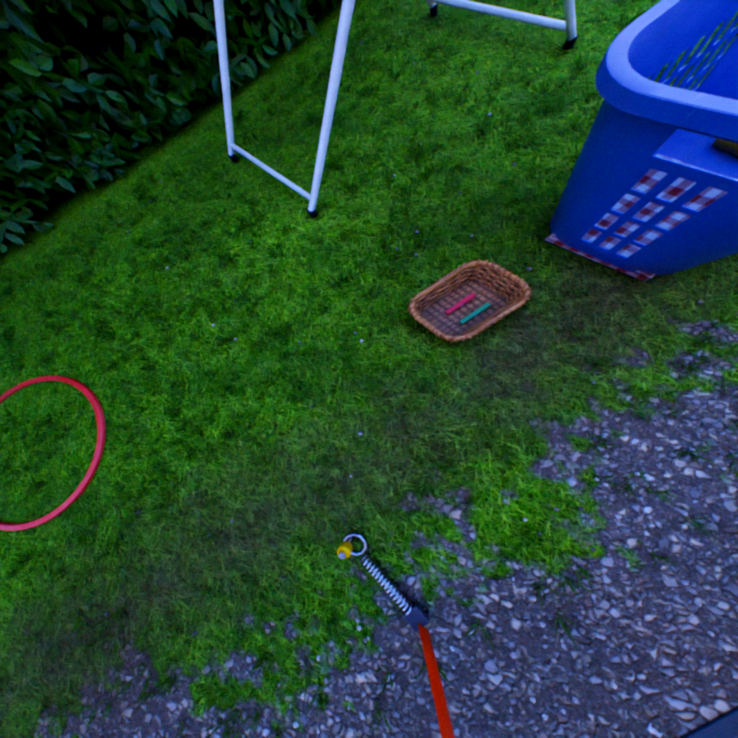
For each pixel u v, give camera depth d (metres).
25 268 0.827
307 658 0.402
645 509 0.360
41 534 0.563
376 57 0.718
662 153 0.476
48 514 0.565
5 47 0.565
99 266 0.750
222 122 0.796
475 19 0.672
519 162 0.539
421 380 0.471
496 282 0.460
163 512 0.515
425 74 0.661
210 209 0.708
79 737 0.444
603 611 0.344
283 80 0.783
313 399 0.506
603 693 0.325
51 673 0.482
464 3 0.632
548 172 0.519
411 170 0.594
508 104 0.582
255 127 0.755
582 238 0.434
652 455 0.373
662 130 0.251
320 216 0.618
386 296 0.528
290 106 0.745
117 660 0.462
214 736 0.402
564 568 0.363
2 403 0.693
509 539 0.385
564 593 0.356
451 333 0.474
